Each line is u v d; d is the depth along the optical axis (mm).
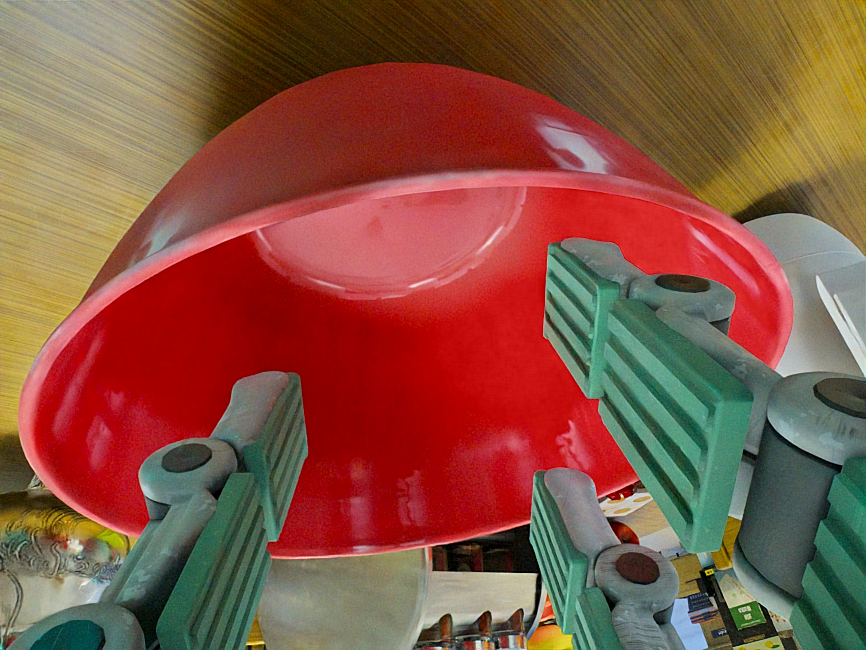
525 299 358
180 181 165
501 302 367
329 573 486
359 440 365
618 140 173
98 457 231
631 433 78
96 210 291
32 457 182
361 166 130
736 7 258
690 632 5426
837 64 293
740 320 229
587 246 106
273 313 345
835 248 346
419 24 243
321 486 347
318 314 364
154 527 86
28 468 499
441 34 248
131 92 244
